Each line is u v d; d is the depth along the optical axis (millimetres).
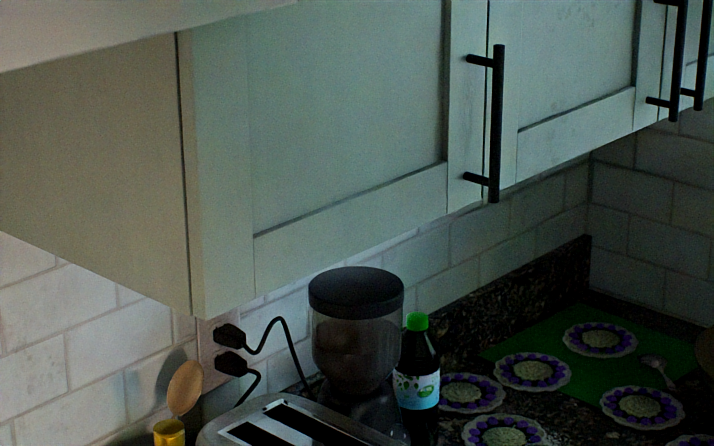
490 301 2065
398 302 1560
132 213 1173
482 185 1416
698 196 2096
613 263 2247
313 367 1801
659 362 2012
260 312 1691
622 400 1924
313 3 1158
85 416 1510
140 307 1531
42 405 1460
